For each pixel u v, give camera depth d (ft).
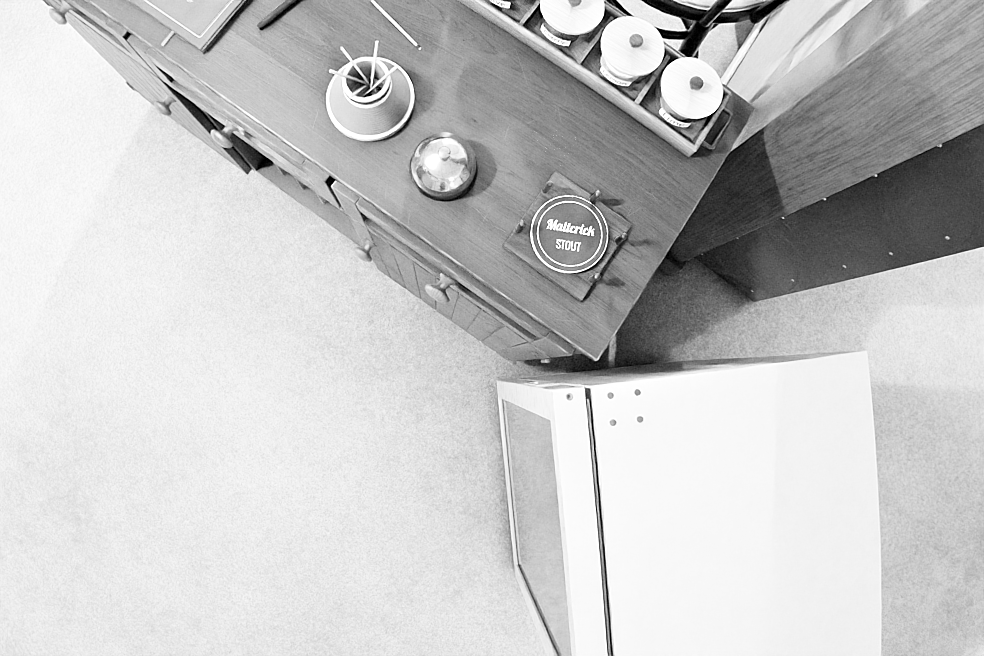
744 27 6.283
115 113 5.603
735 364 3.418
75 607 5.007
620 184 2.990
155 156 5.592
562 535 2.877
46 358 5.271
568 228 2.887
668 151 3.032
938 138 2.398
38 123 5.519
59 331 5.314
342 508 5.376
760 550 2.854
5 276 5.317
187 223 5.548
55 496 5.124
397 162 2.909
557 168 2.972
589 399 2.924
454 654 5.295
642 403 2.891
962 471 5.928
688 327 5.840
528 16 2.970
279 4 2.953
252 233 5.593
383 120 2.831
